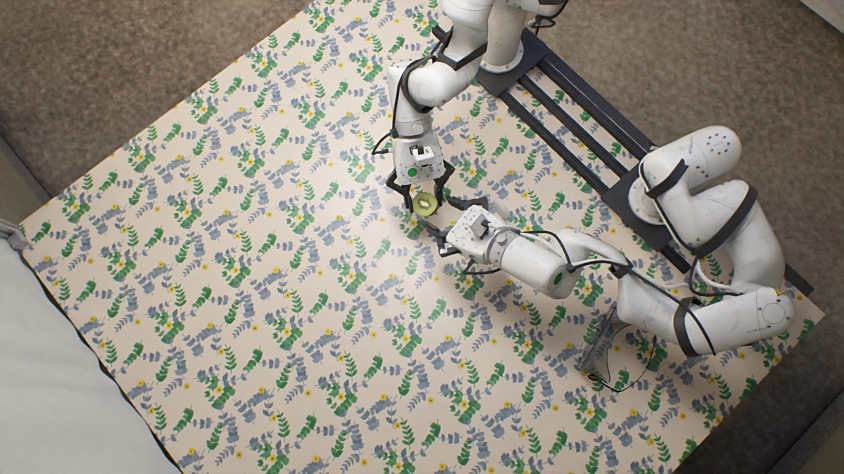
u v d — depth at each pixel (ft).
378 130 4.973
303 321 4.579
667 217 3.781
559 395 4.393
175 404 4.444
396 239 4.728
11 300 4.090
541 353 4.474
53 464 3.145
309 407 4.415
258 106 5.056
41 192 7.339
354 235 4.745
